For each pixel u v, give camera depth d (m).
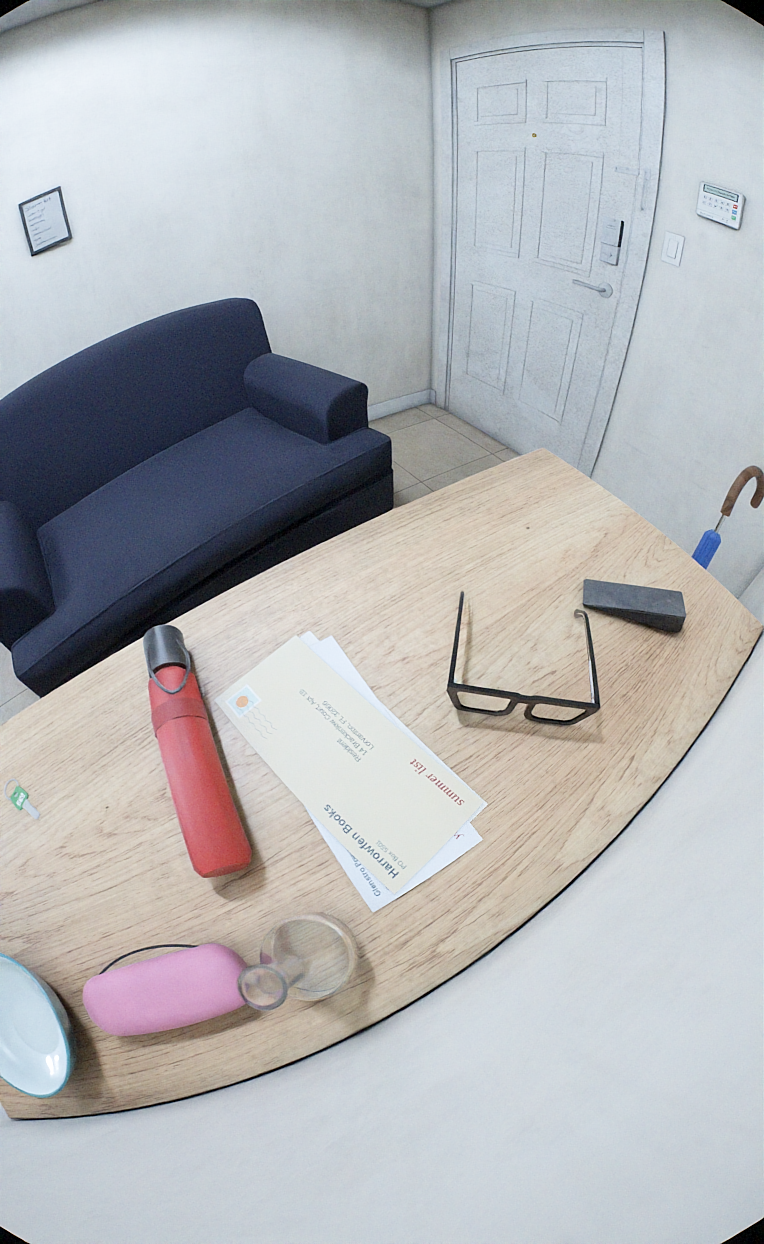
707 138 0.373
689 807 0.218
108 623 0.930
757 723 0.217
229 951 0.244
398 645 0.427
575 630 0.428
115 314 1.136
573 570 0.478
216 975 0.221
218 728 0.380
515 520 0.531
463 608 0.451
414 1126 0.077
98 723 0.382
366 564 0.492
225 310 1.232
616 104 0.477
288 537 1.221
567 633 0.427
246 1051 0.207
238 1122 0.117
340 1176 0.054
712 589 0.455
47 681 0.872
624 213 0.819
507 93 0.680
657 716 0.363
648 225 0.779
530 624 0.435
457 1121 0.071
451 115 0.912
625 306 1.073
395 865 0.302
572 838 0.306
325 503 1.253
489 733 0.369
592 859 0.293
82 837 0.310
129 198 0.813
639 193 0.710
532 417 1.802
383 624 0.443
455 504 0.551
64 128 0.434
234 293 1.350
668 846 0.194
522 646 0.420
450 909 0.281
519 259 1.300
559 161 0.821
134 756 0.362
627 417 1.370
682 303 0.895
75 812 0.324
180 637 0.404
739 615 0.429
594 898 0.217
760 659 0.337
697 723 0.354
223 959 0.232
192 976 0.218
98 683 0.410
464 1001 0.190
